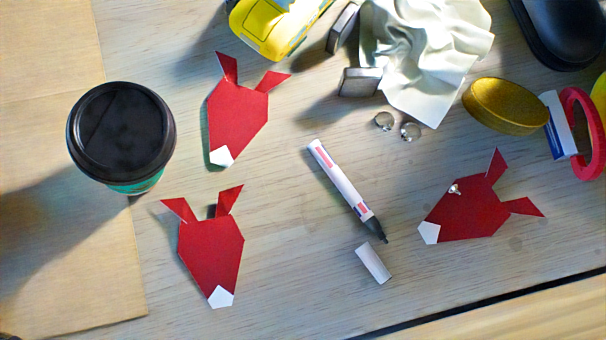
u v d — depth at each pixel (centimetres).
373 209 69.0
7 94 69.2
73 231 66.5
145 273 66.4
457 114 71.8
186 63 71.4
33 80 69.7
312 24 73.2
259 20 67.0
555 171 70.9
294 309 66.4
